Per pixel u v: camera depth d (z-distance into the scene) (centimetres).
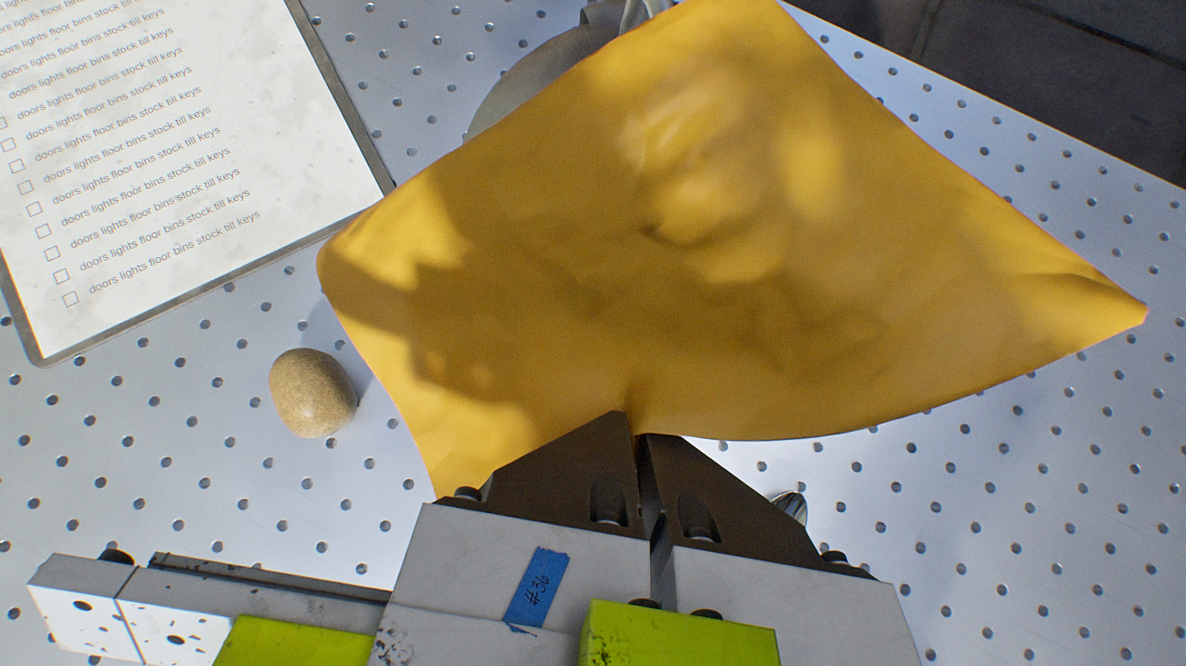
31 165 39.8
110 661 34.8
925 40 130.3
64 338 37.8
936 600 37.3
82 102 40.8
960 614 37.2
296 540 36.5
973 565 37.8
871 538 37.9
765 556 12.7
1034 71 129.4
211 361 38.3
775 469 38.5
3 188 39.5
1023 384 40.2
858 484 38.5
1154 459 39.6
